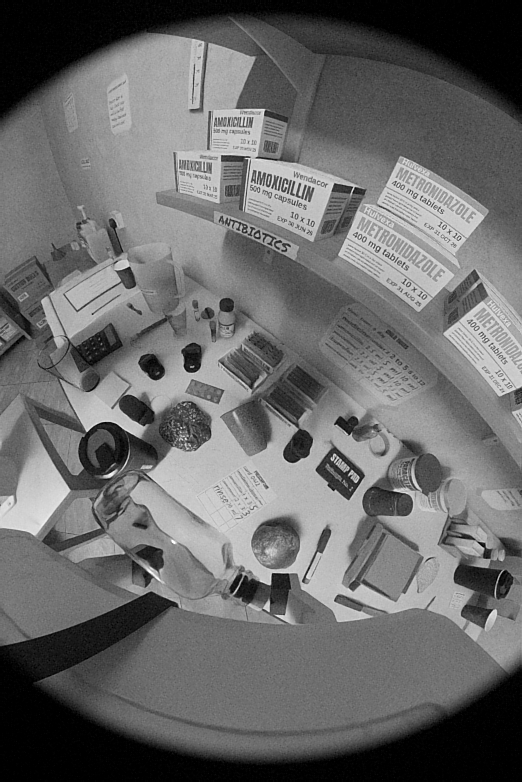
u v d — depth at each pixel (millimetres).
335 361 502
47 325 1266
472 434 323
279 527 331
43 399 1105
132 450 256
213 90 137
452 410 335
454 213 100
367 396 505
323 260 156
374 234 127
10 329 1044
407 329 147
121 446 234
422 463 360
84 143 351
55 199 863
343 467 426
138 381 447
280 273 419
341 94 96
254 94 133
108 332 470
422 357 322
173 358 492
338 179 143
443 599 286
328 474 414
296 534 326
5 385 1038
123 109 193
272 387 501
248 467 407
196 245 520
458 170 101
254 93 131
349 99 98
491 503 362
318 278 368
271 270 429
